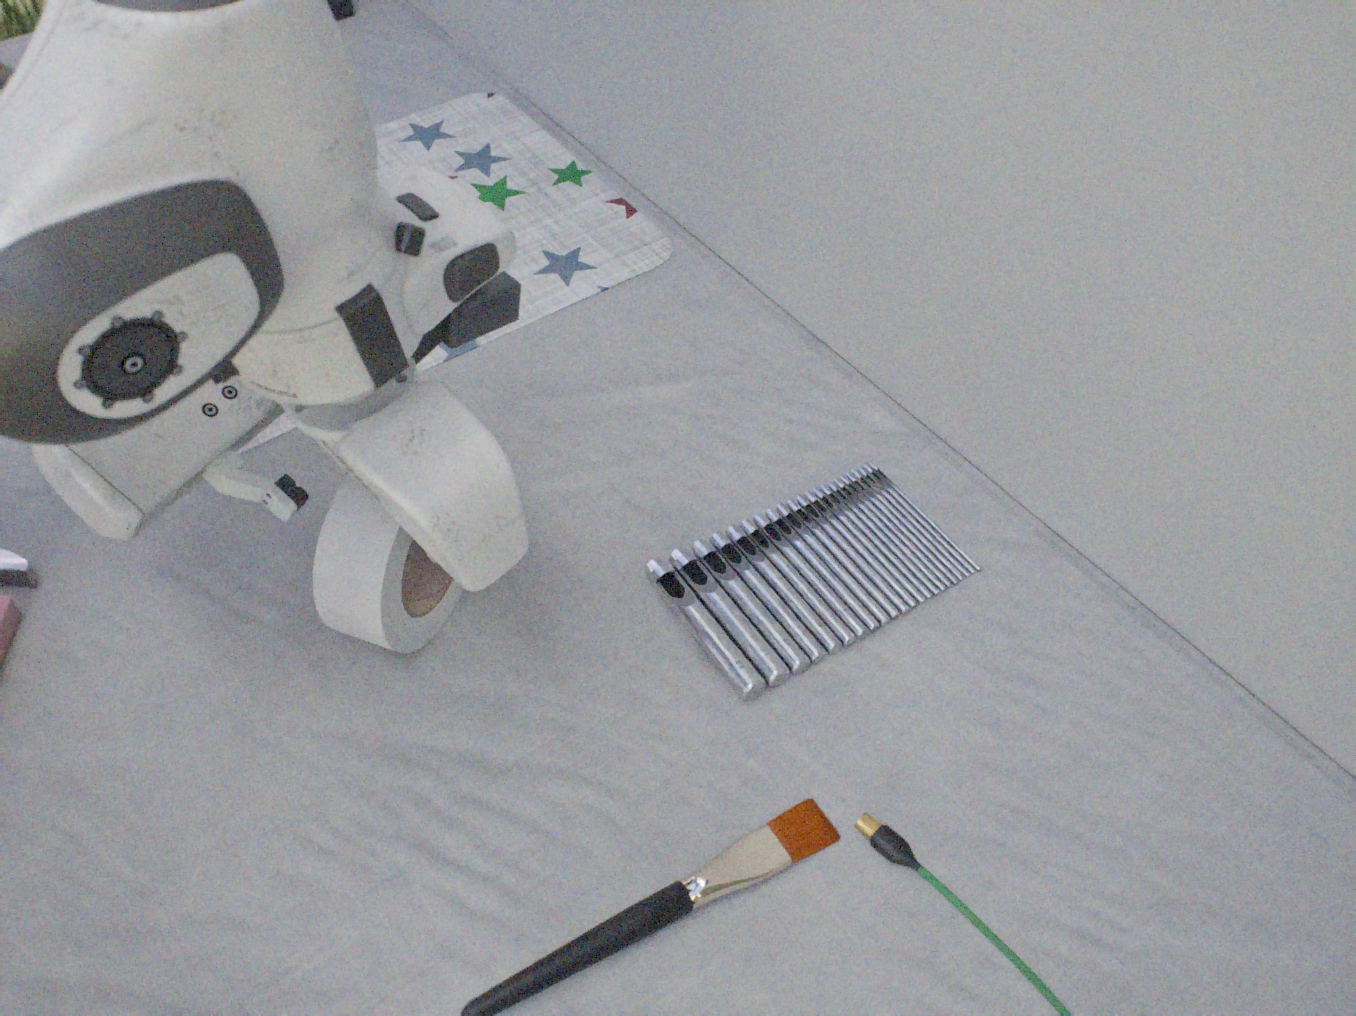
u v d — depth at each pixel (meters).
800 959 0.558
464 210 0.508
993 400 0.718
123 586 0.698
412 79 1.072
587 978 0.551
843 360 0.829
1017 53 0.582
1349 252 0.489
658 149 0.904
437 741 0.632
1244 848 0.595
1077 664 0.666
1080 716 0.644
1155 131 0.538
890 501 0.741
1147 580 0.680
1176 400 0.601
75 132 0.345
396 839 0.596
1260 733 0.637
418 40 1.118
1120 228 0.580
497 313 0.552
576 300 0.868
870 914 0.572
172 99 0.353
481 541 0.518
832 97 0.710
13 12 2.607
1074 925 0.569
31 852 0.591
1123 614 0.688
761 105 0.772
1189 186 0.537
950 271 0.696
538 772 0.620
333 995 0.546
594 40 0.908
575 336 0.845
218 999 0.545
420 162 0.983
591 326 0.852
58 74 0.345
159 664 0.663
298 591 0.697
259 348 0.454
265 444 0.774
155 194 0.359
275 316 0.439
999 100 0.605
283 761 0.624
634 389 0.809
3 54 1.098
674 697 0.650
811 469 0.762
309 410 0.527
